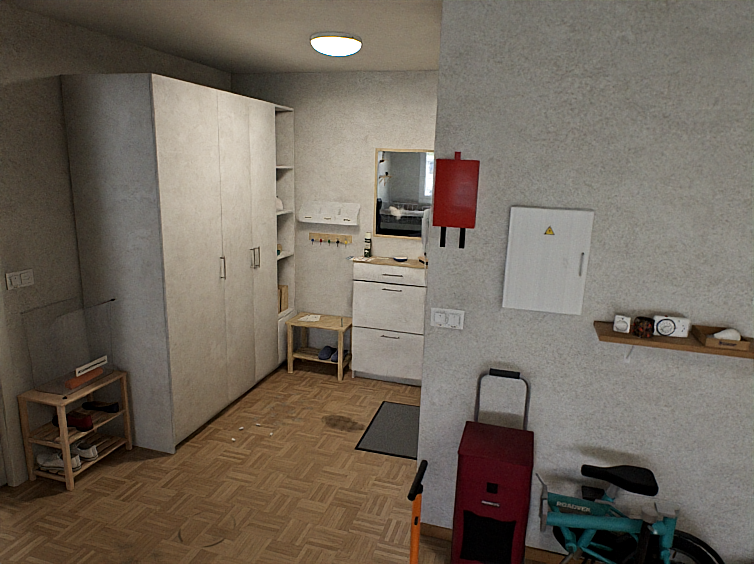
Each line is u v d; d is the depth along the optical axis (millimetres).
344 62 3617
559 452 2211
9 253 2581
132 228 2816
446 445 2356
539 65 1918
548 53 1901
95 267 2947
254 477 2879
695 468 2065
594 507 1986
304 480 2868
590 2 1829
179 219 2893
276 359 4223
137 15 2583
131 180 2752
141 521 2503
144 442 3125
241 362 3692
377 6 2297
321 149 4160
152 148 2674
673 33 1779
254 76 4191
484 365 2224
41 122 2679
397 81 3878
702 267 1906
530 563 2322
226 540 2398
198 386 3219
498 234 2091
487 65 1969
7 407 2638
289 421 3510
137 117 2660
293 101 4142
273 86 4163
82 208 2884
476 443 1957
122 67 3155
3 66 2464
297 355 4311
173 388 2985
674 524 1769
